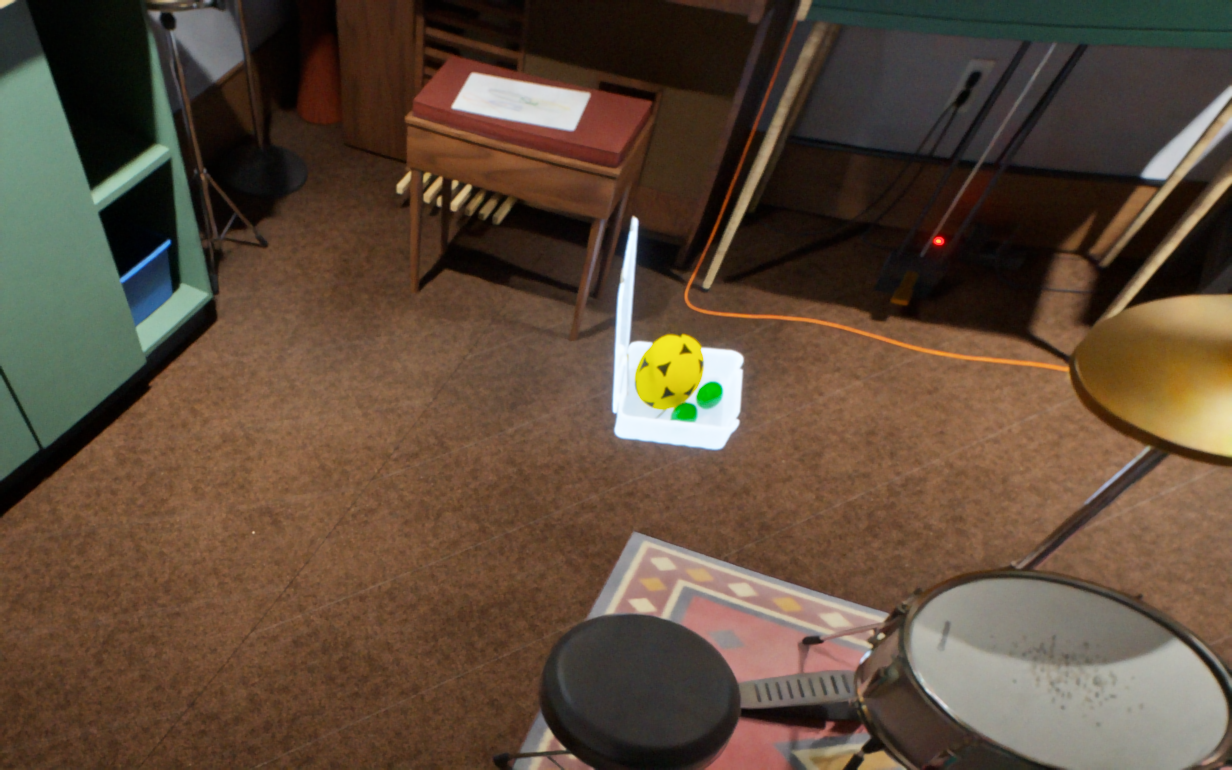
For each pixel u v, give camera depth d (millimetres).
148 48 2163
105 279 2221
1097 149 2767
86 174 2236
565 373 2644
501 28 2811
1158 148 2727
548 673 1393
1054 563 2203
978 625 1269
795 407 2552
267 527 2240
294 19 3407
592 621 1442
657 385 2418
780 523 2284
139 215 2541
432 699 1934
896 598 2137
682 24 2607
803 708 1928
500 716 1912
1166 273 2824
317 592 2115
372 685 1953
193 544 2195
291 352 2668
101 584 2106
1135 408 1202
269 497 2305
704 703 1339
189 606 2075
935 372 2629
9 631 2014
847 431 2490
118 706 1902
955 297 2828
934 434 2477
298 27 3443
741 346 2716
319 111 3394
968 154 2868
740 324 2779
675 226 2956
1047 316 2759
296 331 2728
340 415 2510
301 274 2899
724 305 2836
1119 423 1222
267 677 1958
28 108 1901
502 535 2247
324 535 2230
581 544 2233
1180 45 2143
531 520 2281
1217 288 2490
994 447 2443
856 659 2021
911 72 2792
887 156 2850
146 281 2478
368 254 2977
